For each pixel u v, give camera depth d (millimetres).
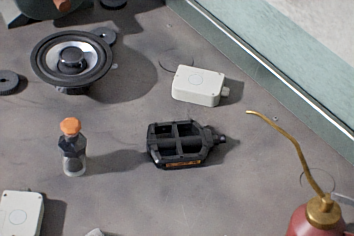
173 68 1227
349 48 1021
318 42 1070
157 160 1055
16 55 1226
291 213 1032
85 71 1144
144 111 1153
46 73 1118
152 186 1051
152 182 1056
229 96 1188
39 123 1122
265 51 1188
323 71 1090
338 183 1076
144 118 1143
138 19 1311
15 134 1103
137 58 1238
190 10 1282
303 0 1055
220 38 1244
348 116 1089
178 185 1055
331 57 1061
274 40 1155
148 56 1244
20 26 1279
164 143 1079
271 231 1009
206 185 1058
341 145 1102
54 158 1076
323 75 1094
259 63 1183
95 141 1104
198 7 1266
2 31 1267
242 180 1069
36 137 1102
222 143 1116
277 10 1115
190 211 1024
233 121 1150
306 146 1123
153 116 1147
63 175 1055
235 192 1052
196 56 1251
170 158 1058
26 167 1060
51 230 988
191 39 1281
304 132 1143
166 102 1170
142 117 1144
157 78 1207
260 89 1204
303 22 1077
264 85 1199
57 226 993
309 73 1120
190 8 1279
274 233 1007
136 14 1320
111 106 1156
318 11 1039
